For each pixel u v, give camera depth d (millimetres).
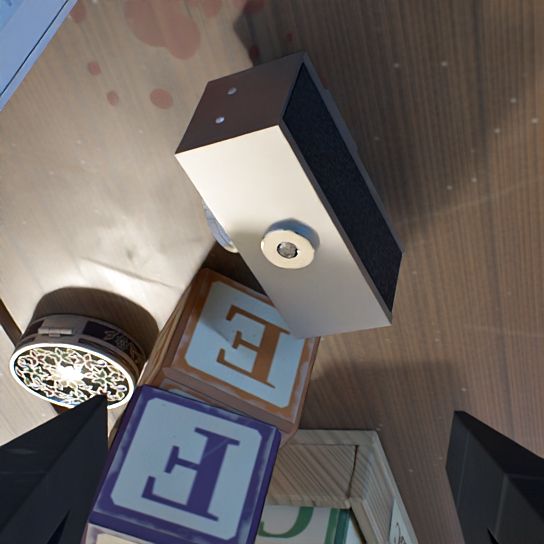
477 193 233
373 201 227
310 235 207
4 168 266
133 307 299
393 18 204
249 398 253
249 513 233
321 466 312
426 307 267
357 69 215
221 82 214
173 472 235
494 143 221
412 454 322
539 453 304
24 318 317
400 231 248
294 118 194
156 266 282
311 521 308
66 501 119
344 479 305
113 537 228
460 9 199
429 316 270
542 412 289
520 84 209
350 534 310
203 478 236
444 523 349
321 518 308
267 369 261
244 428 248
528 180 227
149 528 225
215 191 204
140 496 230
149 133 244
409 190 237
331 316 225
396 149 229
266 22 212
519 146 220
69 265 291
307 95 202
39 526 109
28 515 104
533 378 279
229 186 202
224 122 199
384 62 212
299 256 210
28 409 360
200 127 203
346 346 288
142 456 237
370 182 227
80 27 225
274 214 205
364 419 314
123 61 229
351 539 311
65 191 267
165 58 226
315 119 204
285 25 211
